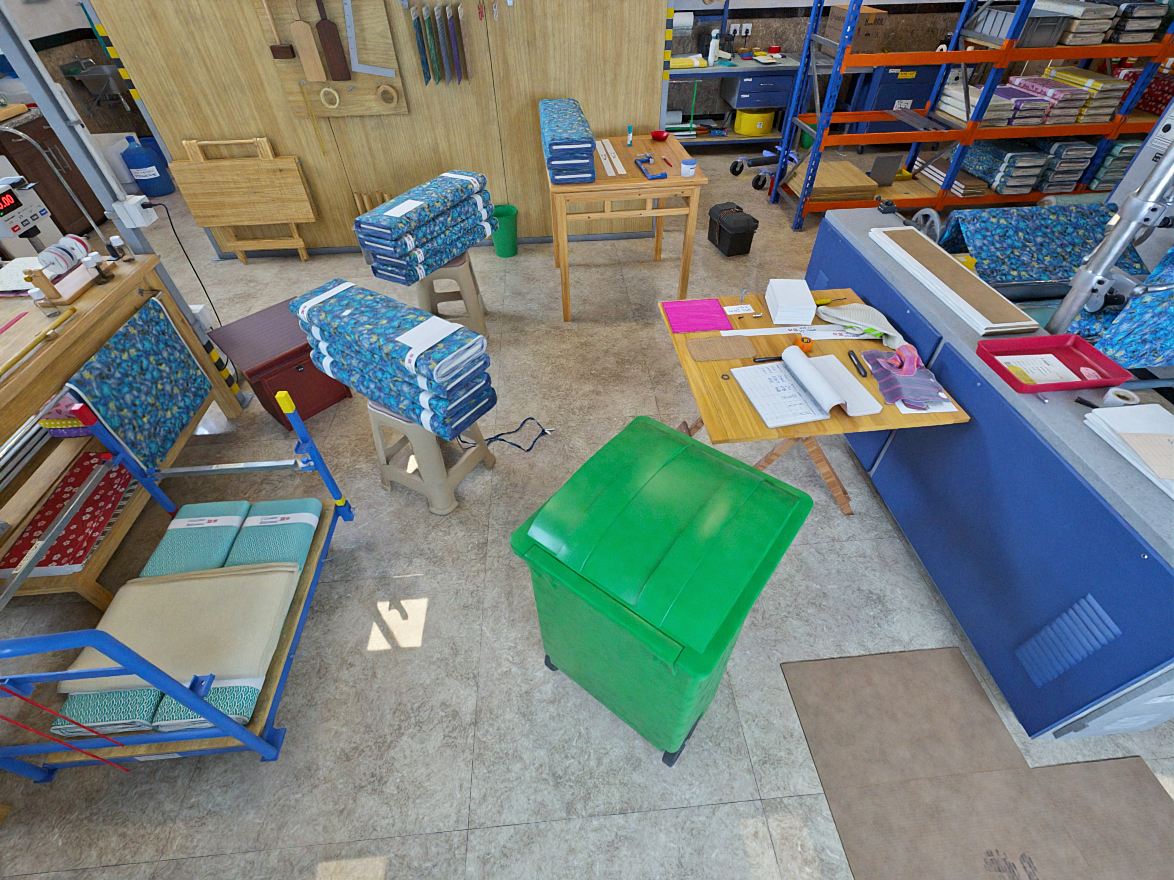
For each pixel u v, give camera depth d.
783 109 5.694
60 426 2.200
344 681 1.695
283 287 3.540
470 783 1.489
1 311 1.806
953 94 3.888
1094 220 2.302
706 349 1.817
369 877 1.346
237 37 2.982
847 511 2.110
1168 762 1.500
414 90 3.224
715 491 1.171
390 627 1.822
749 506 1.141
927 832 1.390
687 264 3.014
